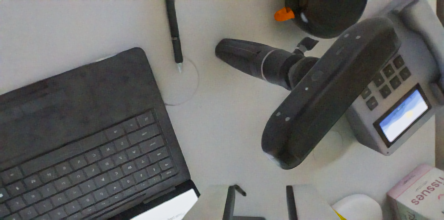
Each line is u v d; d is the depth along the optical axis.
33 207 0.415
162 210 0.460
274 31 0.487
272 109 0.527
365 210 0.665
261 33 0.480
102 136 0.422
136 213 0.460
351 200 0.648
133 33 0.411
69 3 0.375
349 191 0.658
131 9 0.402
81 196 0.436
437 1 0.625
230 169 0.529
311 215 0.087
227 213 0.094
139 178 0.459
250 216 0.576
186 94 0.462
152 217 0.454
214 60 0.464
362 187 0.670
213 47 0.457
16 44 0.366
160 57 0.433
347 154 0.624
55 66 0.388
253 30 0.473
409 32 0.548
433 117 0.693
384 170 0.681
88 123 0.410
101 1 0.387
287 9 0.462
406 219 0.692
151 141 0.450
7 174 0.392
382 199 0.708
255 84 0.501
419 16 0.516
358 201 0.652
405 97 0.561
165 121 0.449
